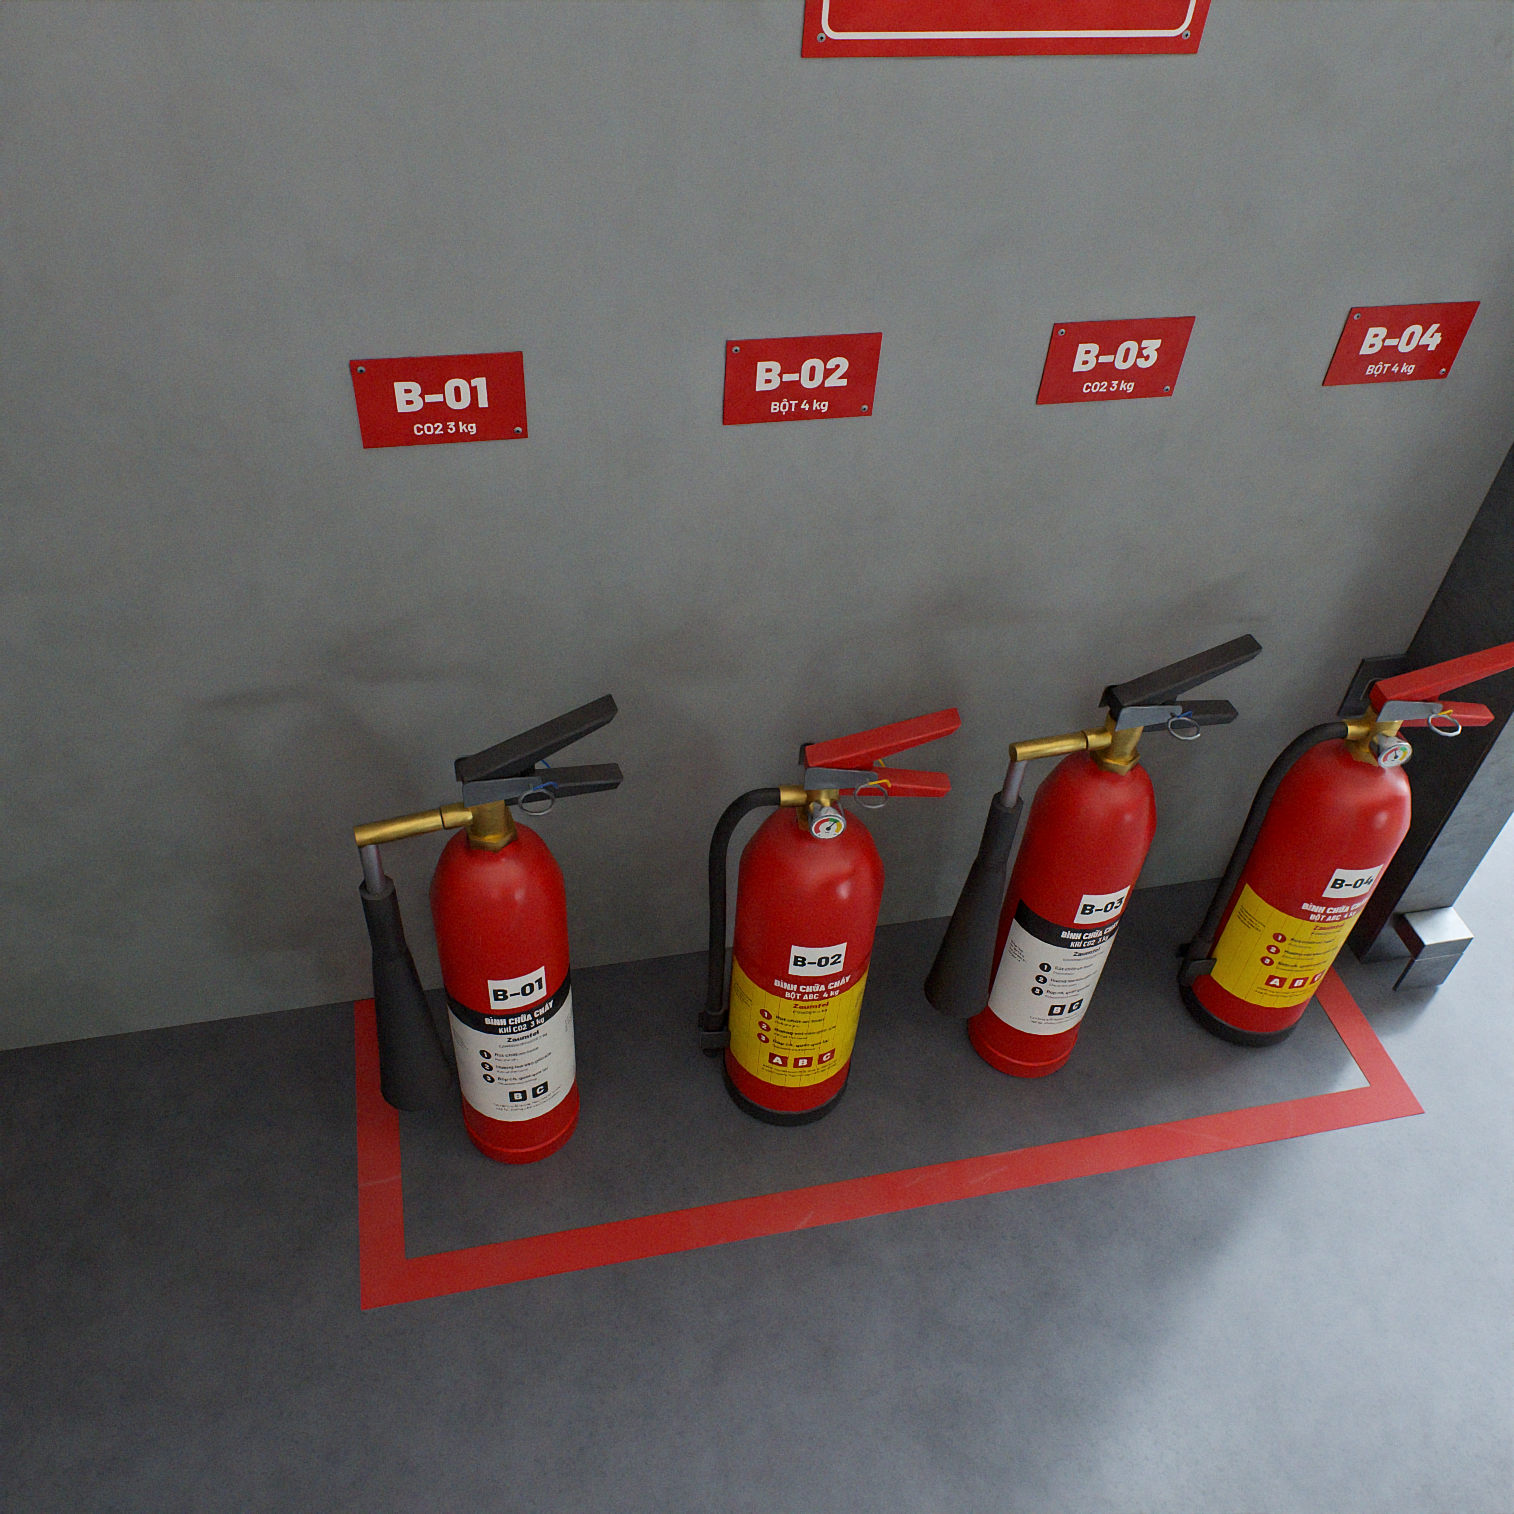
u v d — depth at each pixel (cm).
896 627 125.3
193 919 131.6
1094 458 116.7
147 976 135.8
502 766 101.8
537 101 86.9
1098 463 117.2
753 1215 130.8
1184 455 118.7
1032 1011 135.6
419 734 121.6
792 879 114.2
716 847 115.4
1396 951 156.9
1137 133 97.3
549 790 105.4
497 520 107.9
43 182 83.9
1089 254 103.1
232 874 128.6
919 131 93.7
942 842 148.9
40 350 90.9
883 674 129.1
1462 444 125.0
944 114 93.3
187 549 103.7
